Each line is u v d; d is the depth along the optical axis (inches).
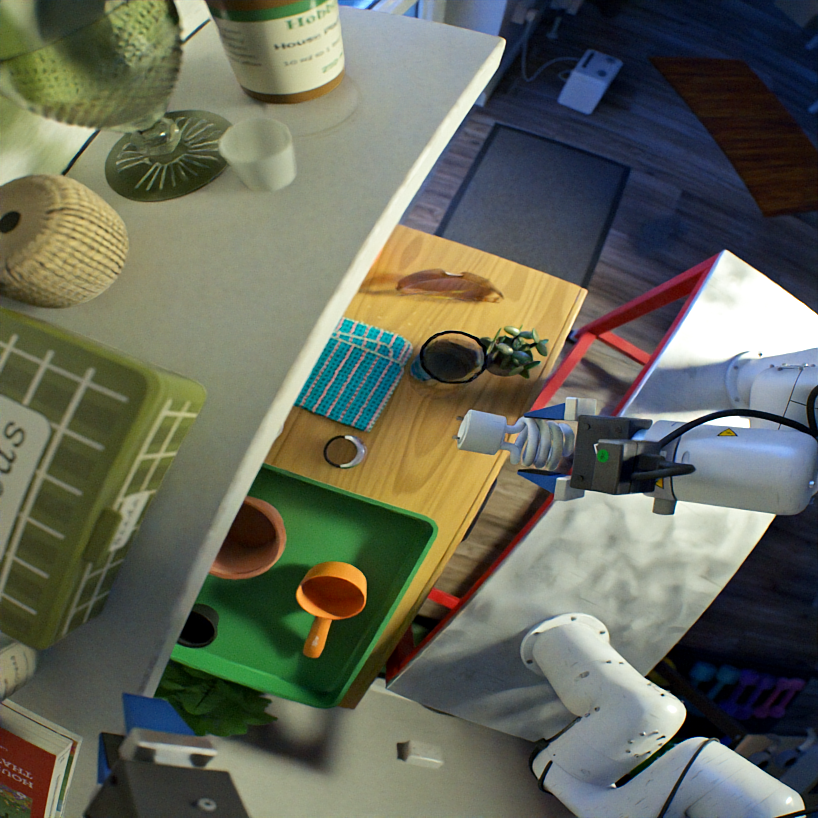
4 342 8.33
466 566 62.88
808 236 64.84
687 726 57.28
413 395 31.05
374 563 30.55
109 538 8.37
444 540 30.71
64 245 8.44
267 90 10.34
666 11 66.93
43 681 10.54
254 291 10.94
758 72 66.37
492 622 28.93
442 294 31.30
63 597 8.23
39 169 10.32
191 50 11.25
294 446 30.92
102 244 9.41
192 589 11.20
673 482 15.40
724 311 29.71
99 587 9.73
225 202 11.03
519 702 28.69
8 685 8.57
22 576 8.15
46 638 8.15
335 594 30.31
